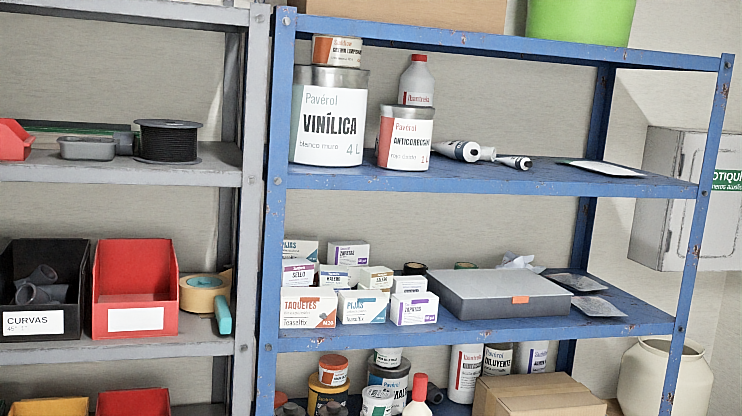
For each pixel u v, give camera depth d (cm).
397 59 174.2
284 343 132.2
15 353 118.1
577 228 197.5
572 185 143.8
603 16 148.7
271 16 125.9
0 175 111.6
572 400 168.6
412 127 136.3
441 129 181.7
